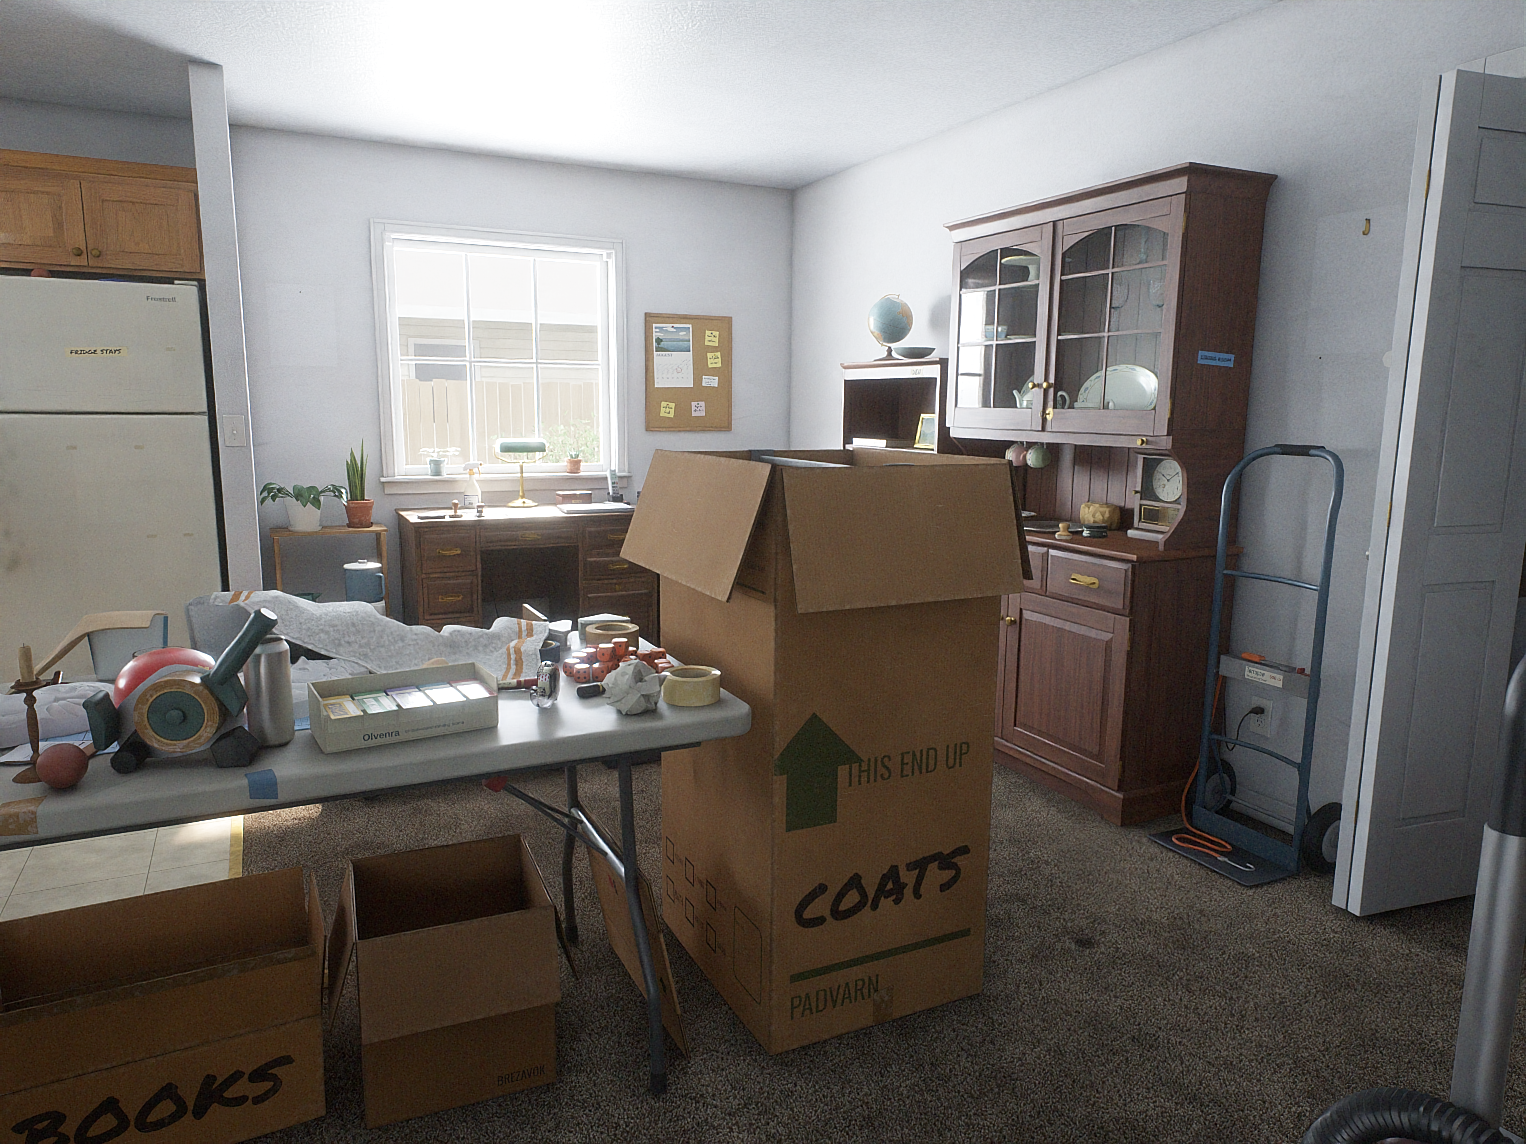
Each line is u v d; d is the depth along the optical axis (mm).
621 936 2291
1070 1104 1914
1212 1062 2045
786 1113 1879
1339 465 2714
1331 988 2309
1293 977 2350
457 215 4941
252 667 1570
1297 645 3078
